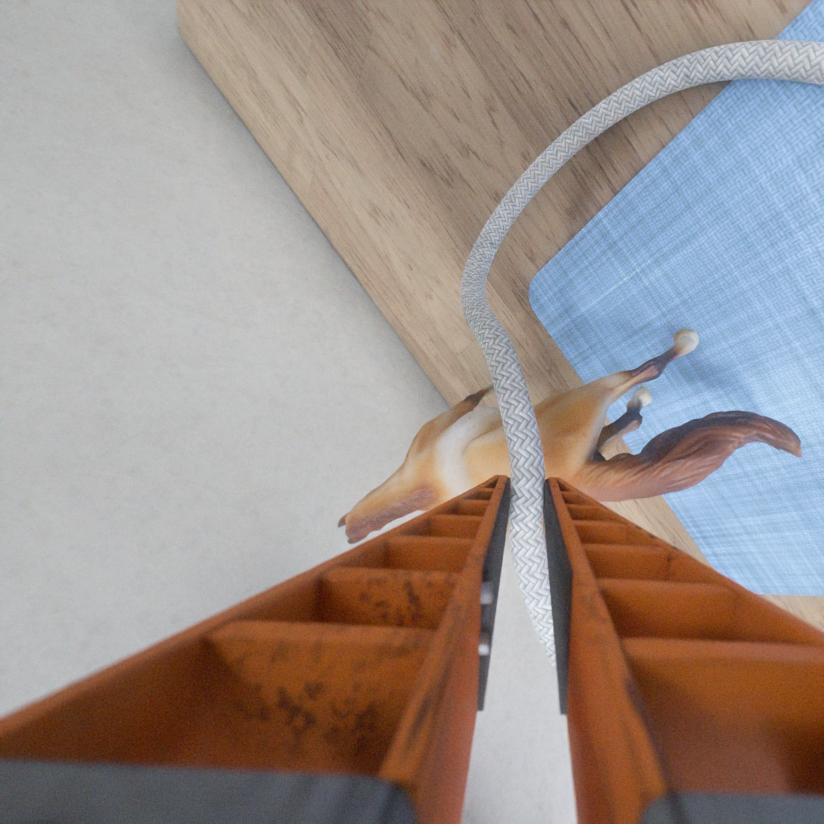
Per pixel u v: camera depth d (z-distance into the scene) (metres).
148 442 0.270
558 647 0.064
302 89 0.307
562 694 0.059
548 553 0.098
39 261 0.270
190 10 0.343
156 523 0.259
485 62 0.213
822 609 0.251
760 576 0.265
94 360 0.269
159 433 0.275
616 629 0.052
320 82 0.292
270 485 0.299
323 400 0.339
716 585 0.054
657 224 0.199
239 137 0.375
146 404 0.276
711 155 0.173
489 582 0.058
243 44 0.323
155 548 0.255
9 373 0.245
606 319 0.242
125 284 0.291
